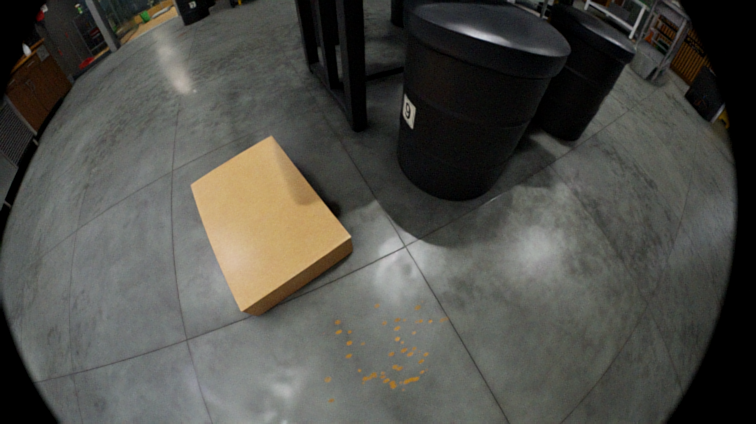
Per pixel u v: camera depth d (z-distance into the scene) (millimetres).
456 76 378
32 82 1023
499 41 289
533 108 412
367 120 837
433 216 638
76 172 837
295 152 772
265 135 823
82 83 1782
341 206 664
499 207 644
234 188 603
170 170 769
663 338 360
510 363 435
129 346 447
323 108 883
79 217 679
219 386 425
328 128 823
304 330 503
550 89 696
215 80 1085
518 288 525
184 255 597
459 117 437
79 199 732
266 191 594
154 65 1399
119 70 1579
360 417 401
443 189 631
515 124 427
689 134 908
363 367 459
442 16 321
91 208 700
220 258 505
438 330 492
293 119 859
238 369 451
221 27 1621
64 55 1873
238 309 525
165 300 527
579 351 418
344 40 537
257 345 482
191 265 582
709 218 533
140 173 776
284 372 453
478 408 392
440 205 654
